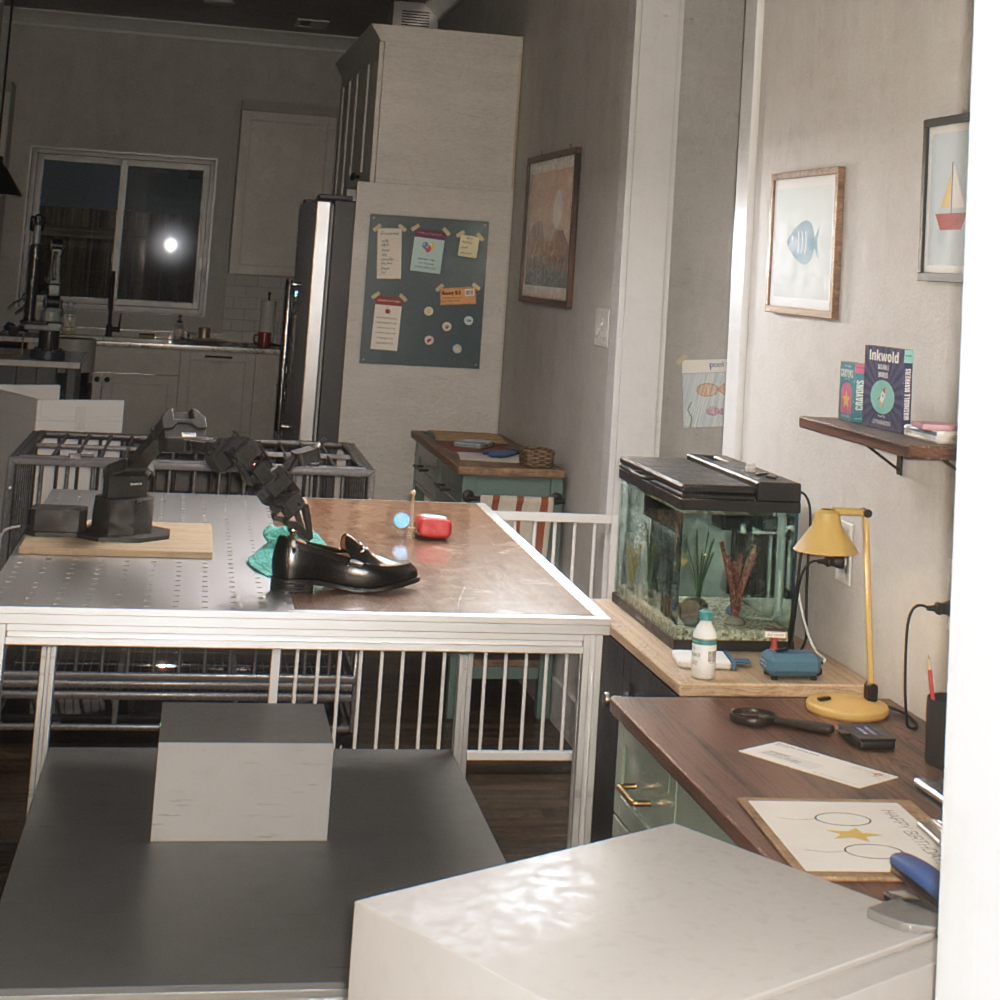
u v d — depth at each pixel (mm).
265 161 11399
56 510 3714
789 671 3364
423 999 1717
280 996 3090
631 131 5529
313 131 11485
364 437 7177
